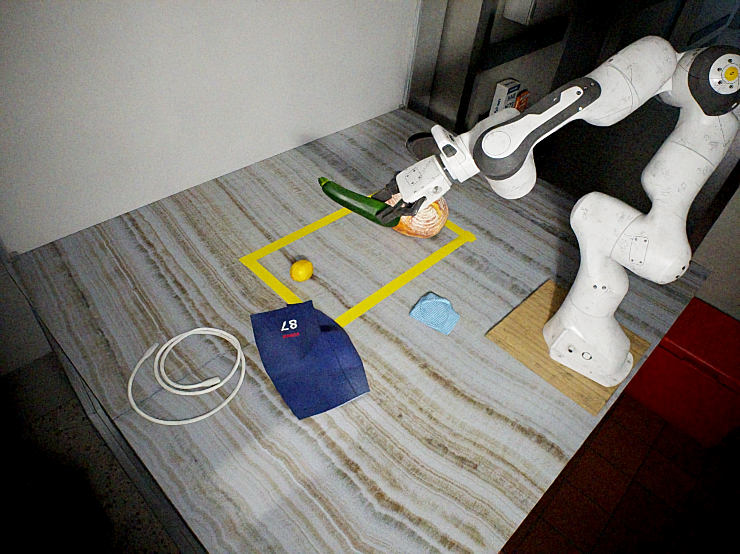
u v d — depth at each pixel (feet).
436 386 3.889
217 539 2.963
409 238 5.119
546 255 5.152
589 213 3.560
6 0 3.393
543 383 4.010
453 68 8.616
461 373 4.000
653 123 14.761
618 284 3.708
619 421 7.343
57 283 4.227
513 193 3.430
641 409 7.531
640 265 3.384
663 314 4.712
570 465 6.772
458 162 3.515
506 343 4.206
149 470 3.207
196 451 3.330
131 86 4.330
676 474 6.825
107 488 5.947
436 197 3.656
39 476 5.001
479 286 4.726
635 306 4.750
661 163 3.342
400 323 4.305
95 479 6.005
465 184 5.928
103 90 4.182
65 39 3.779
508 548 5.934
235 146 5.476
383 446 3.494
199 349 3.907
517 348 4.179
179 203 5.144
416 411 3.716
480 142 3.174
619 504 6.448
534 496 3.345
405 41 6.485
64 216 4.527
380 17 5.952
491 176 3.198
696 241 7.354
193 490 3.149
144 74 4.354
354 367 3.899
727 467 6.973
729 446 7.218
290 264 4.678
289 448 3.413
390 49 6.369
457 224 5.366
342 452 3.432
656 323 4.618
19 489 4.806
